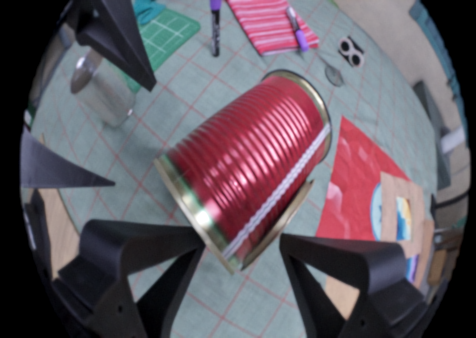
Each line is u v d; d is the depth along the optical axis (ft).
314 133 0.367
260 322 0.673
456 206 2.117
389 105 1.107
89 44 0.177
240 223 0.271
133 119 0.803
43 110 0.691
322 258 0.180
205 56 0.940
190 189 0.249
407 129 1.100
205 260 0.712
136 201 0.722
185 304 0.652
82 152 0.718
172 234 0.195
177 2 1.057
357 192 0.864
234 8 1.024
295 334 0.670
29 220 0.291
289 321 0.686
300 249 0.244
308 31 1.042
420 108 1.273
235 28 1.027
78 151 0.714
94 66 0.463
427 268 3.467
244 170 0.282
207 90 0.888
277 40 0.981
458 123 1.188
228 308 0.674
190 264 0.255
